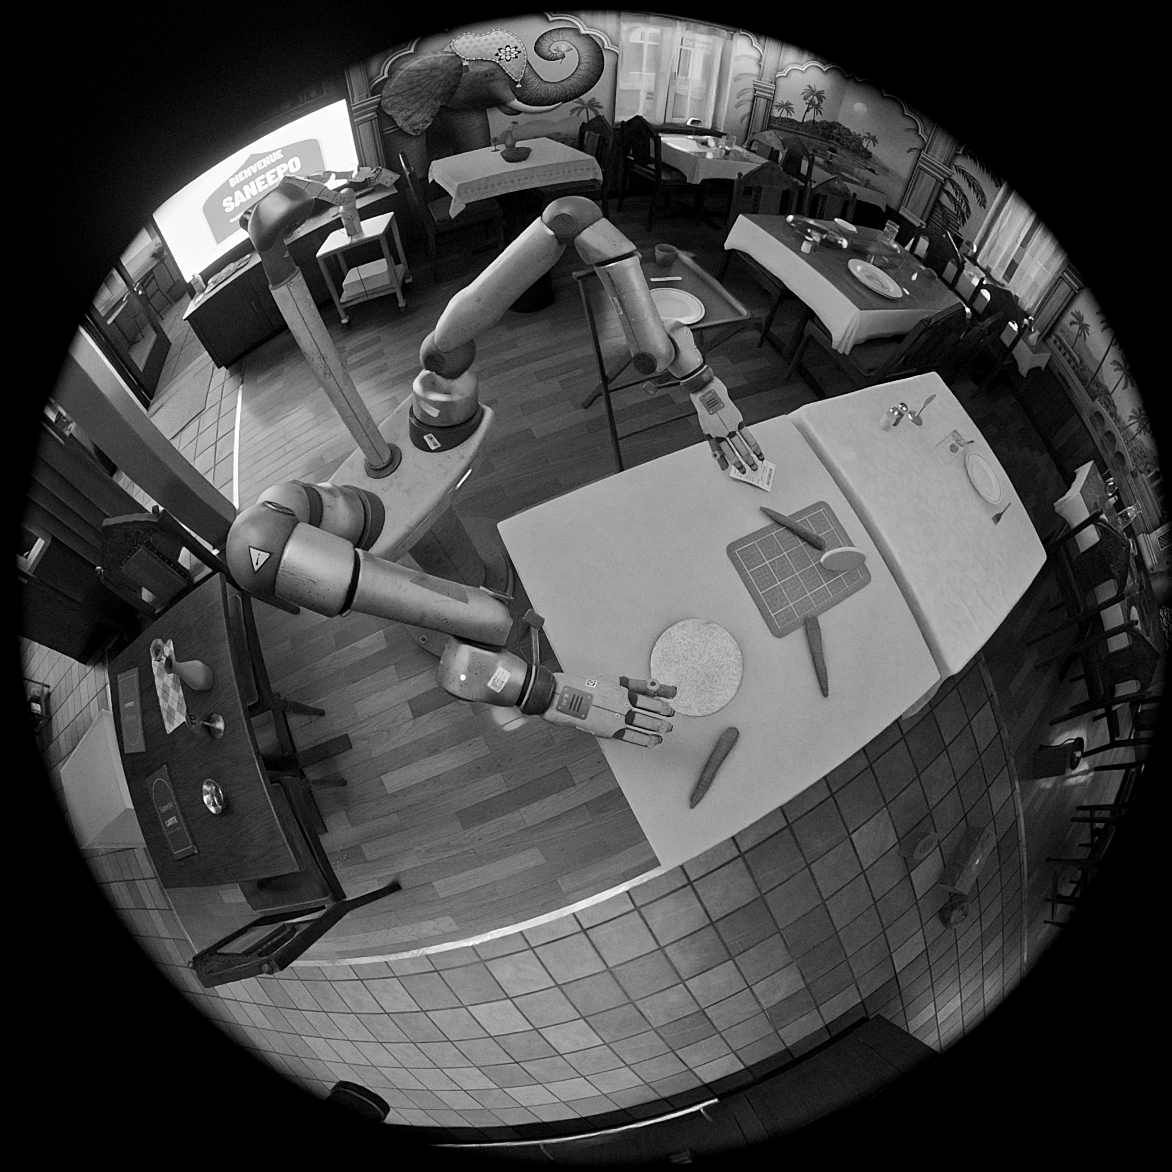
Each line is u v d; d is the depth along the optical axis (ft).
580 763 4.988
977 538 3.273
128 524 2.404
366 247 6.521
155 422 6.691
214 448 6.312
